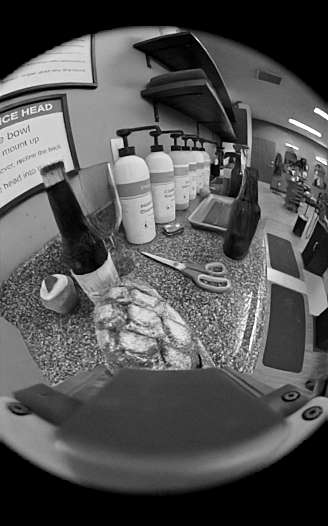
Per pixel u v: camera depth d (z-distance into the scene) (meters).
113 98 0.211
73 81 0.097
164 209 0.408
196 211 0.446
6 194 0.143
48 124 0.139
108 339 0.108
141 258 0.334
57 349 0.184
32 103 0.076
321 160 1.621
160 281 0.279
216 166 0.955
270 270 1.316
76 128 0.198
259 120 2.462
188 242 0.361
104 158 0.302
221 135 1.161
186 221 0.443
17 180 0.151
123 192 0.280
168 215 0.425
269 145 2.885
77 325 0.220
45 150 0.169
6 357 0.175
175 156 0.382
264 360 0.696
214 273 0.264
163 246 0.359
